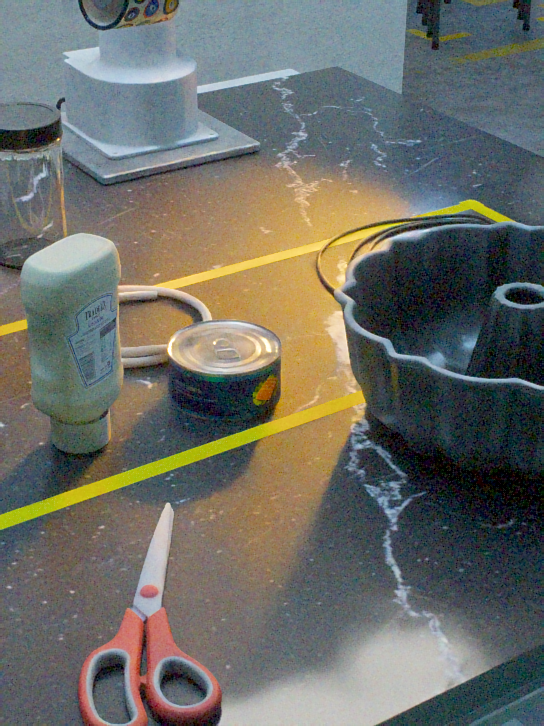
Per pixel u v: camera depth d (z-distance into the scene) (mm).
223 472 955
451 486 943
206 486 940
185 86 1449
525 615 826
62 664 784
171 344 1035
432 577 857
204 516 909
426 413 924
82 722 745
